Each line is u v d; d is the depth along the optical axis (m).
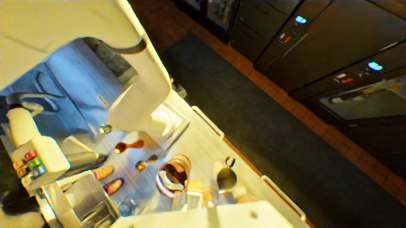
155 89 0.221
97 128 0.491
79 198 0.240
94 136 0.468
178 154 0.451
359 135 1.063
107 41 0.113
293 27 0.850
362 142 1.084
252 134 1.237
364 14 0.596
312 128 1.250
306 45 0.870
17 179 0.223
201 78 1.411
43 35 0.071
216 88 1.376
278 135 1.230
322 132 1.238
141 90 0.216
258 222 0.067
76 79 0.537
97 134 0.469
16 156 0.212
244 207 0.081
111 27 0.095
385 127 0.871
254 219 0.070
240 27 1.166
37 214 0.211
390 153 0.979
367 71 0.740
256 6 0.913
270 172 1.140
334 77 0.892
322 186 1.107
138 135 0.487
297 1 0.740
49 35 0.073
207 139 0.480
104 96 0.514
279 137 1.226
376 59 0.678
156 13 1.695
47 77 0.562
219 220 0.071
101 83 0.530
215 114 1.295
